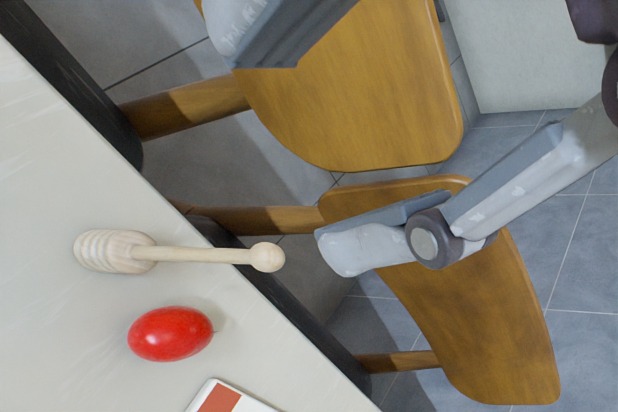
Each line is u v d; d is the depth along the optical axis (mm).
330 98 381
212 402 252
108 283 209
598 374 968
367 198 442
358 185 436
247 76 377
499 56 1779
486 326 641
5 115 173
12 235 178
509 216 80
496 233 97
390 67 359
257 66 97
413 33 342
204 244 249
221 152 939
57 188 189
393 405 1007
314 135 402
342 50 355
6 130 174
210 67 905
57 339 193
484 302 601
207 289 252
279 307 605
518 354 682
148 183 222
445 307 617
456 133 385
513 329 641
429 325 653
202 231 510
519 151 68
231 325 267
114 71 757
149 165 817
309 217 526
